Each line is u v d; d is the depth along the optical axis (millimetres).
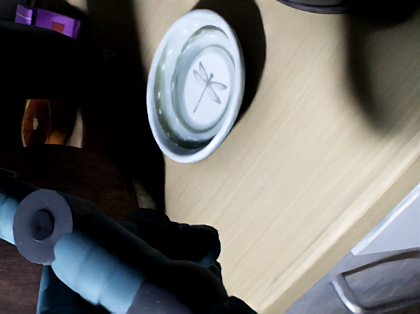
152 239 150
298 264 273
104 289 104
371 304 383
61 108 492
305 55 269
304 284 289
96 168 355
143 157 404
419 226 302
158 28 388
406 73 219
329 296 429
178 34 335
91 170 350
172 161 371
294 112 276
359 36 240
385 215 256
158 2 389
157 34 389
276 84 287
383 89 230
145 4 405
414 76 216
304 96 270
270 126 291
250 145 305
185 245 152
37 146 360
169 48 344
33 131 510
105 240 108
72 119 517
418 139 215
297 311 425
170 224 155
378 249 302
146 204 369
